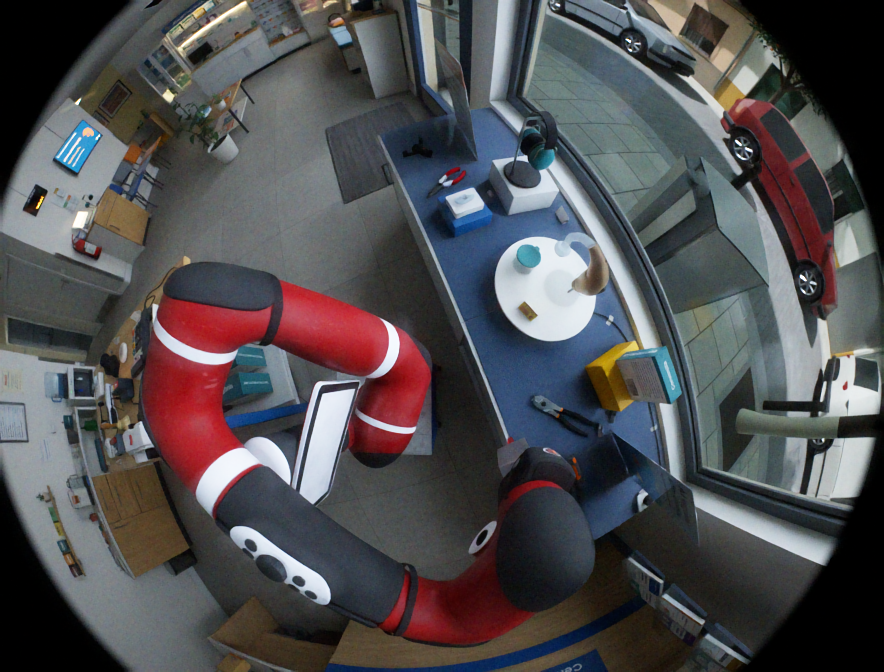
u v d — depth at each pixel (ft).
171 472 4.397
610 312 2.335
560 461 0.792
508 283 2.266
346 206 4.901
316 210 4.953
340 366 1.124
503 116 2.719
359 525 4.031
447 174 2.603
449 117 2.819
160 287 1.926
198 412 0.589
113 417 1.674
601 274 1.556
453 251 2.523
